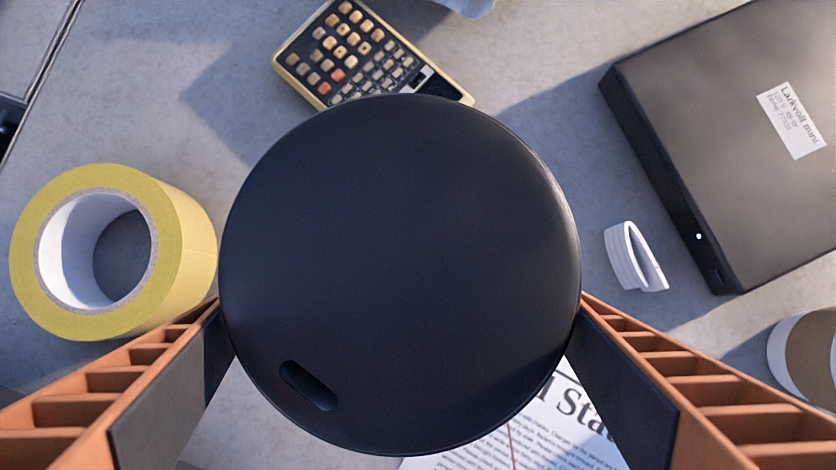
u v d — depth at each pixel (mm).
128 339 354
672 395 81
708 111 328
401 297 109
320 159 112
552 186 113
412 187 111
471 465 334
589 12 380
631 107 334
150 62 385
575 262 111
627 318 113
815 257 313
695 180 321
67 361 354
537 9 381
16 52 389
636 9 379
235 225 111
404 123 113
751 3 338
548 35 378
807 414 76
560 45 377
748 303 345
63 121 380
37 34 391
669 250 352
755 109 327
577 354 121
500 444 336
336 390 107
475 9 366
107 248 364
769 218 316
